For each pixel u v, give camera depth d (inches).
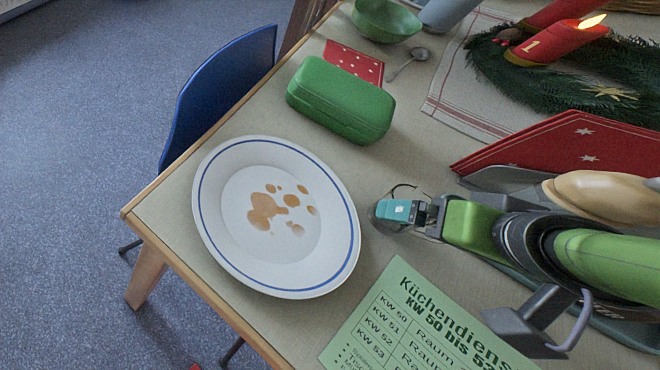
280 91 26.07
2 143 57.33
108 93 64.81
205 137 23.25
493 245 12.50
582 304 16.25
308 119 24.25
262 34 27.84
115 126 59.87
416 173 21.16
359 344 14.98
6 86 65.79
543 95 24.20
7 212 49.42
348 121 21.93
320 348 14.93
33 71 68.47
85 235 47.41
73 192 51.74
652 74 25.32
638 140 15.79
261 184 20.65
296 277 16.59
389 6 31.33
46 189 52.00
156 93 64.91
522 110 24.88
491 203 13.50
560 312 11.29
